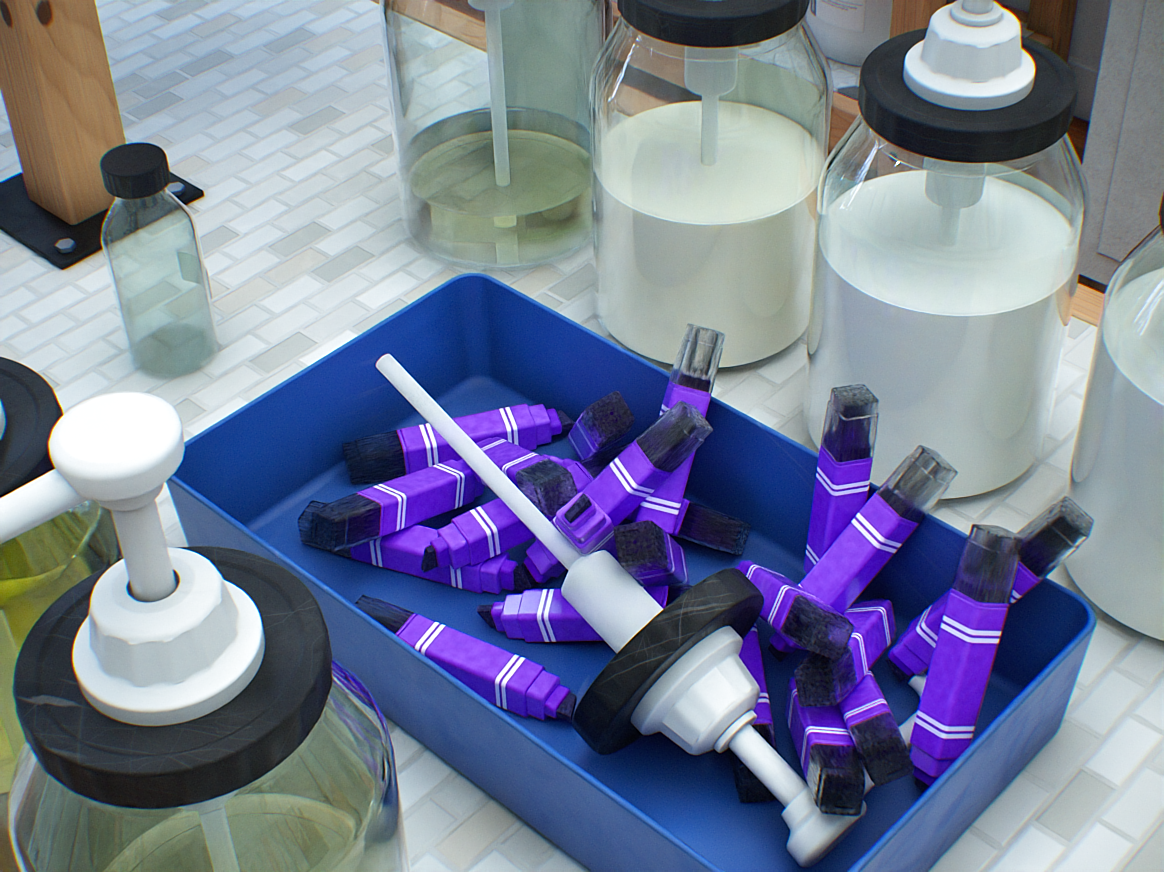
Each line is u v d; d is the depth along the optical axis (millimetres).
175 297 1237
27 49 1250
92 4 1270
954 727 905
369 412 1131
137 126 1461
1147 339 954
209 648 653
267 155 1422
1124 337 956
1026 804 925
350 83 1504
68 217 1341
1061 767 942
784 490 1036
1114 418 948
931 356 1020
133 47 1562
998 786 913
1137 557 972
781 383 1189
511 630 1009
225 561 714
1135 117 2490
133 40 1571
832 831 861
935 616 940
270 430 1072
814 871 892
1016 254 1046
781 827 913
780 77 1195
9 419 786
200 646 649
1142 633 1012
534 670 967
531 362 1150
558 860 906
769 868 894
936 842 874
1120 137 2523
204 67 1532
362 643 939
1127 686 983
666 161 1092
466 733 907
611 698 872
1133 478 950
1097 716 968
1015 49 959
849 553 961
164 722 650
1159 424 918
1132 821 915
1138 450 938
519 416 1128
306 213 1358
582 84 1220
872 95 973
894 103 966
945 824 870
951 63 958
